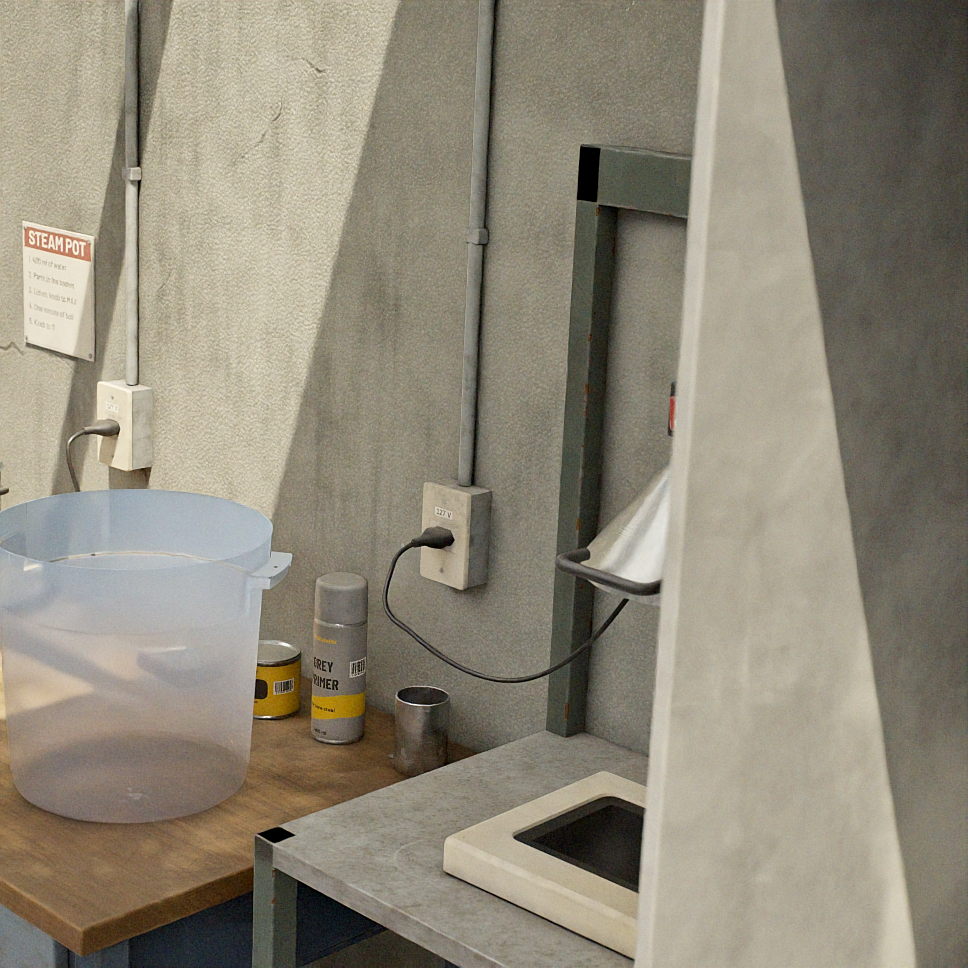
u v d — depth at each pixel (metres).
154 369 2.692
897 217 1.136
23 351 2.920
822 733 1.201
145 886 1.969
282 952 1.935
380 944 2.540
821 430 1.127
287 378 2.492
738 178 1.019
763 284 1.055
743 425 1.070
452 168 2.225
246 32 2.442
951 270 1.192
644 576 1.673
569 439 2.114
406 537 2.380
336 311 2.405
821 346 1.108
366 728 2.398
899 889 1.316
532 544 2.229
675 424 1.042
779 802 1.182
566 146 2.099
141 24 2.591
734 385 1.056
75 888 1.958
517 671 2.279
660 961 1.126
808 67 1.041
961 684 1.318
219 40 2.482
